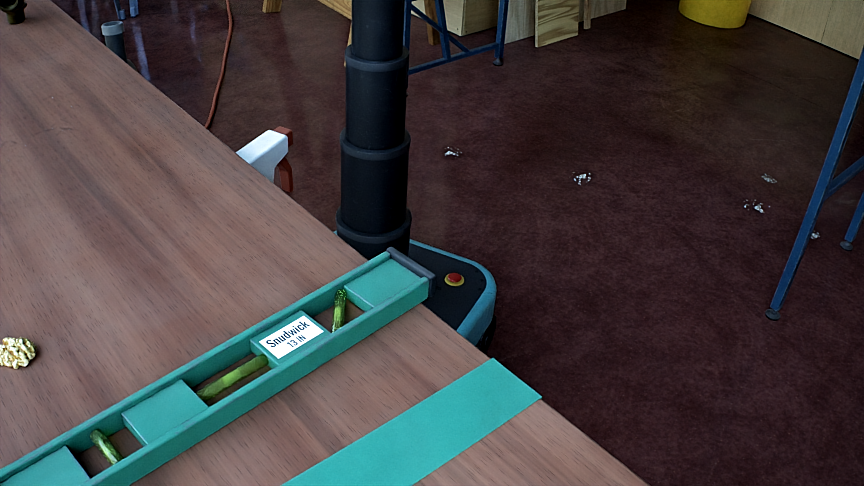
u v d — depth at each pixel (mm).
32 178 721
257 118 3067
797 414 1938
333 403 519
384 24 1407
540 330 2167
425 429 505
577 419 1914
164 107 842
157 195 705
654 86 3489
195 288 605
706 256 2474
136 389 519
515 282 2329
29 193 700
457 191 2706
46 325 562
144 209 687
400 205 1650
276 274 623
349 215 1655
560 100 3311
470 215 2595
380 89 1473
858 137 3235
